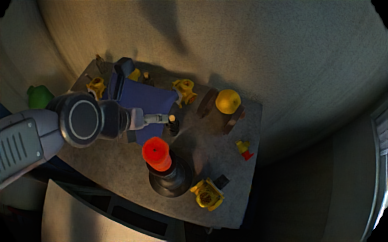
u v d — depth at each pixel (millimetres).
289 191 803
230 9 327
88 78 600
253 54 427
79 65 770
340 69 312
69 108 116
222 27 384
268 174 1193
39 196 508
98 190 787
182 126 526
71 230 345
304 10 241
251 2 289
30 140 76
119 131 208
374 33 123
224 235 1084
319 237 364
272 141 855
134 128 231
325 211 427
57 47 650
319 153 651
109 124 176
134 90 490
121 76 214
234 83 566
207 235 1082
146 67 638
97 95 526
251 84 539
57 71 736
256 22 333
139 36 492
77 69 819
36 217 504
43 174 675
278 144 863
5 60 283
